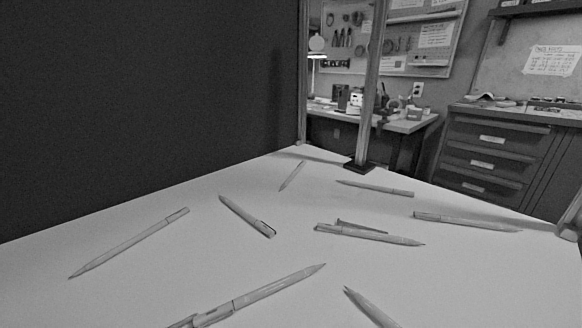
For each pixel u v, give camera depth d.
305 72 0.625
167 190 0.450
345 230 0.334
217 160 0.526
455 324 0.223
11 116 0.289
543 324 0.224
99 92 0.343
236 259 0.294
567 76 1.229
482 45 1.444
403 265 0.288
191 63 0.424
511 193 1.158
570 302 0.244
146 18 0.358
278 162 0.581
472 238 0.333
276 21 0.531
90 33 0.318
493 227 0.347
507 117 1.070
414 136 1.907
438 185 1.386
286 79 0.606
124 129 0.380
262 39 0.518
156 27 0.370
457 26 1.487
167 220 0.351
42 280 0.264
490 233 0.343
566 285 0.263
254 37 0.502
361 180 0.496
